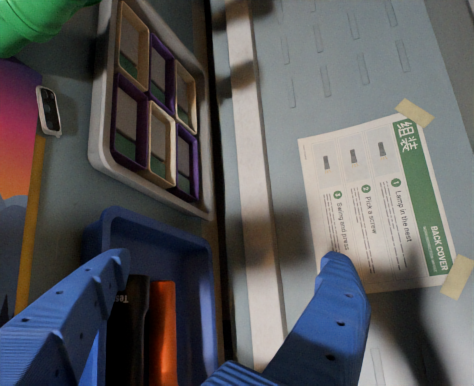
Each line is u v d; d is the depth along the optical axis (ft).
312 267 1.598
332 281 0.311
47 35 0.929
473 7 1.000
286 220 1.705
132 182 1.223
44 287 0.968
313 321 0.268
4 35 0.905
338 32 1.874
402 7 1.770
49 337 0.263
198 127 1.816
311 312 0.277
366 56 1.775
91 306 0.322
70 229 1.080
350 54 1.812
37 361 0.245
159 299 1.253
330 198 1.645
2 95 0.961
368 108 1.698
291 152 1.792
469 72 1.222
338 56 1.835
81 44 1.285
